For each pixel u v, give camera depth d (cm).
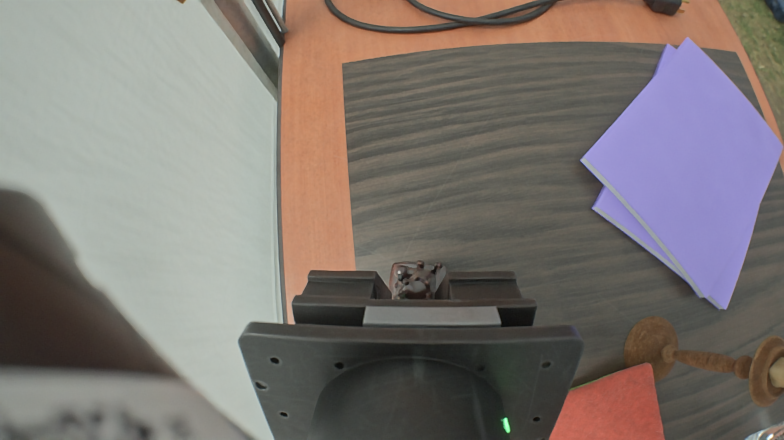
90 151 13.6
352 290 12.2
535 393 10.0
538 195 29.1
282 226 30.7
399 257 29.1
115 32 14.8
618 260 27.4
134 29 16.3
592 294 27.1
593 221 28.2
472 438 7.4
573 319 26.9
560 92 30.8
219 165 26.7
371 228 29.8
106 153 14.8
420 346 9.3
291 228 30.6
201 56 24.2
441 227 29.3
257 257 32.1
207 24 24.9
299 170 31.6
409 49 33.1
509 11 32.2
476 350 9.3
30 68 9.5
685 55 28.6
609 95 30.3
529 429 10.7
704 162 26.3
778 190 26.6
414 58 32.7
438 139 30.8
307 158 31.7
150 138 18.4
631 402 23.3
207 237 24.1
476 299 11.6
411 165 30.6
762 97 28.9
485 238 28.8
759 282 25.2
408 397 8.2
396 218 29.8
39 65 10.0
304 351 9.6
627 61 30.9
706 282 24.3
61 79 11.4
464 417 7.9
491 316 10.2
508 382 9.8
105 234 14.4
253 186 32.9
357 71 33.0
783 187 26.6
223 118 27.7
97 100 14.0
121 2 14.8
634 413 23.2
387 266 29.1
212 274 24.2
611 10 32.5
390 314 10.4
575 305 27.1
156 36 18.5
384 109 31.9
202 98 24.5
